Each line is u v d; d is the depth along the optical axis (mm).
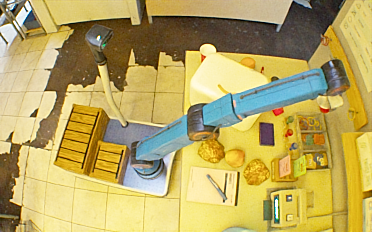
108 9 2314
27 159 1795
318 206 831
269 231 793
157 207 1666
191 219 828
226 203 850
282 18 2320
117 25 2553
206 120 738
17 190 1637
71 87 2153
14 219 1500
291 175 852
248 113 672
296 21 2666
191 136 789
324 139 925
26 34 2498
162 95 2111
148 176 1358
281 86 592
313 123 1010
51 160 1804
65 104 2063
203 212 841
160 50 2368
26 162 1780
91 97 2101
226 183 886
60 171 1764
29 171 1739
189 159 939
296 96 565
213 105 730
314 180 888
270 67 1160
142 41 2428
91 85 2161
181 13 2388
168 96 2106
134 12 2334
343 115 837
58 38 2496
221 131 996
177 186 1744
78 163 1353
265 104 612
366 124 657
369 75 634
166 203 1682
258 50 2384
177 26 2531
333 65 507
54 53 2378
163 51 2360
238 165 889
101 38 754
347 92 783
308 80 548
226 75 923
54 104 2069
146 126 1678
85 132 1452
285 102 600
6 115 2000
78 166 1344
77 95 2109
